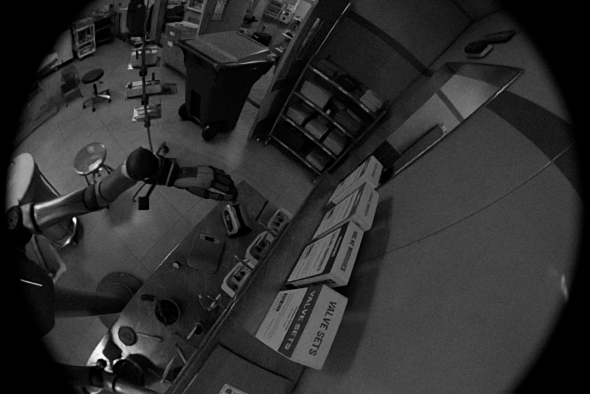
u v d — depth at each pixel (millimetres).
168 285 647
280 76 1690
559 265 59
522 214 149
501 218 189
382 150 2548
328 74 1615
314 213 581
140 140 1652
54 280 623
